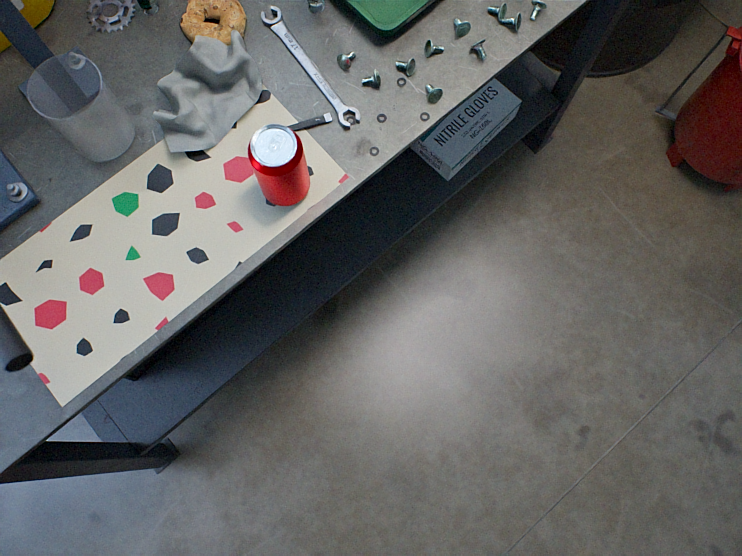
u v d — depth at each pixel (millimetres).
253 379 1650
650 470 1591
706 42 1905
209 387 1397
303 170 784
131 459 1310
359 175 867
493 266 1727
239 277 830
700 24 1921
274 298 1448
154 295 823
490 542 1548
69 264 834
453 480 1585
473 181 1791
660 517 1563
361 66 910
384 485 1582
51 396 791
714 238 1747
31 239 843
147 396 1392
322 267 1467
